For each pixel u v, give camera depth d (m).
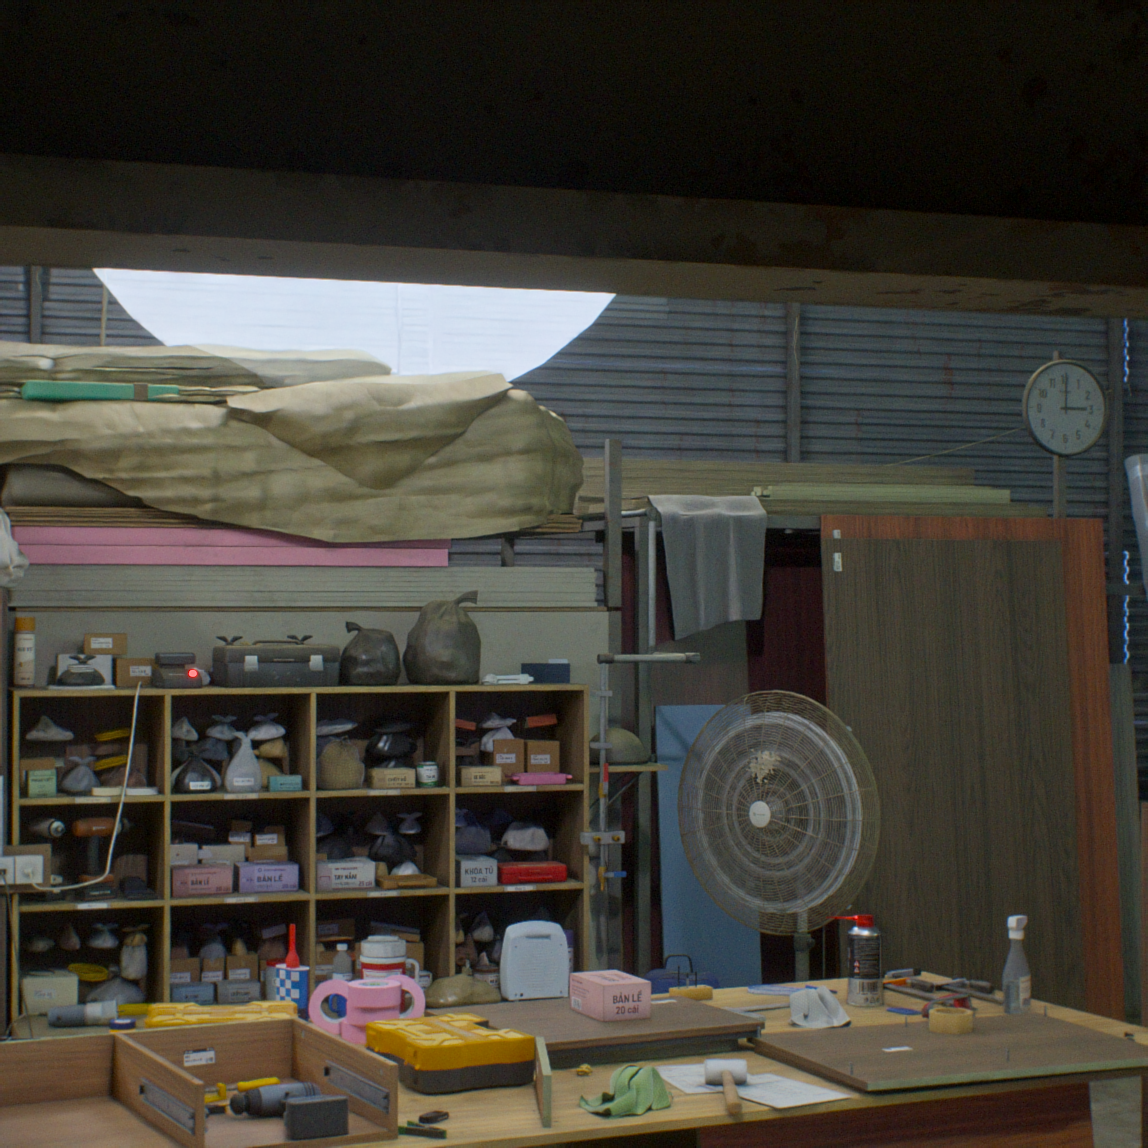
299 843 7.810
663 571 9.351
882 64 0.157
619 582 8.451
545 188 0.137
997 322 13.197
